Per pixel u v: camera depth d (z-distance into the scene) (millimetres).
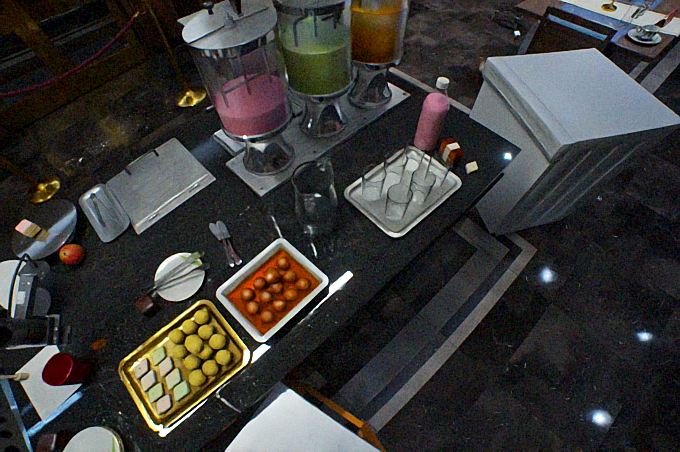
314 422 751
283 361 751
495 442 1362
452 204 942
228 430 937
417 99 1171
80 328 796
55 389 720
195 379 697
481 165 1010
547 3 1870
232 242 907
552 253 1809
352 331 1339
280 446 726
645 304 1630
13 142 2498
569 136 1106
